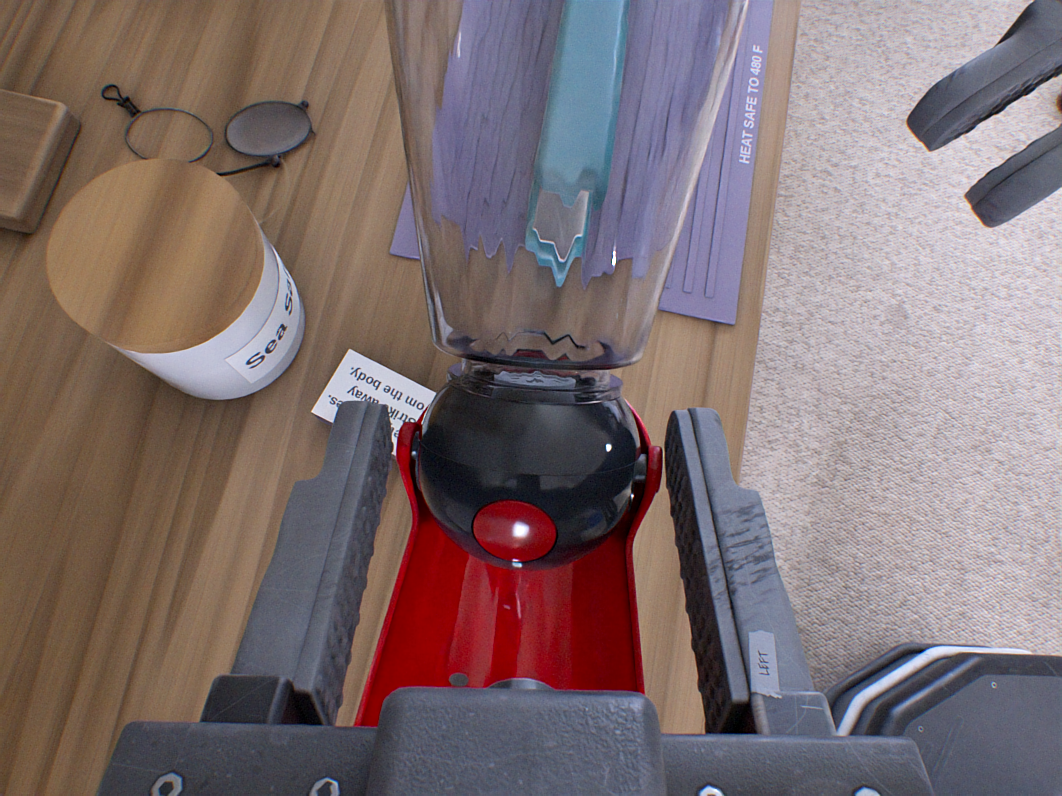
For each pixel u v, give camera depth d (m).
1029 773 0.883
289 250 0.380
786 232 1.335
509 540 0.160
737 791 0.094
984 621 1.186
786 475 1.221
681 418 0.165
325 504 0.144
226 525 0.344
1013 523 1.231
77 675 0.323
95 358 0.359
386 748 0.076
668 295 0.388
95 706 0.320
